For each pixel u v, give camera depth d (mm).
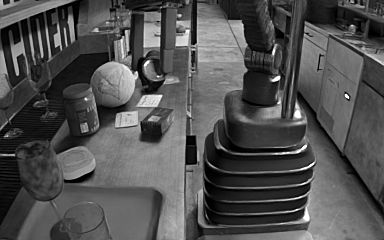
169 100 1088
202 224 1432
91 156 704
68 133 860
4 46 882
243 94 1234
